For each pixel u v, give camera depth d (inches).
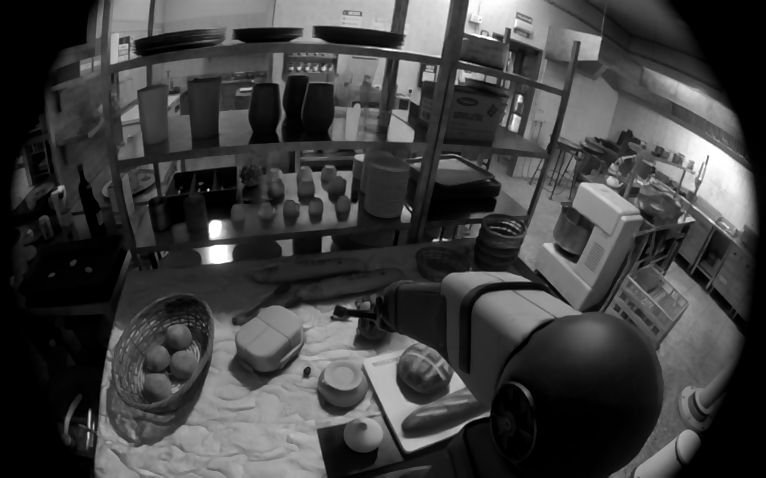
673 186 151.22
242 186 57.79
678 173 151.84
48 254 36.16
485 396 7.25
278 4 101.41
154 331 31.06
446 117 45.57
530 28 136.76
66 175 45.93
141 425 22.27
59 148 41.62
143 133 35.52
